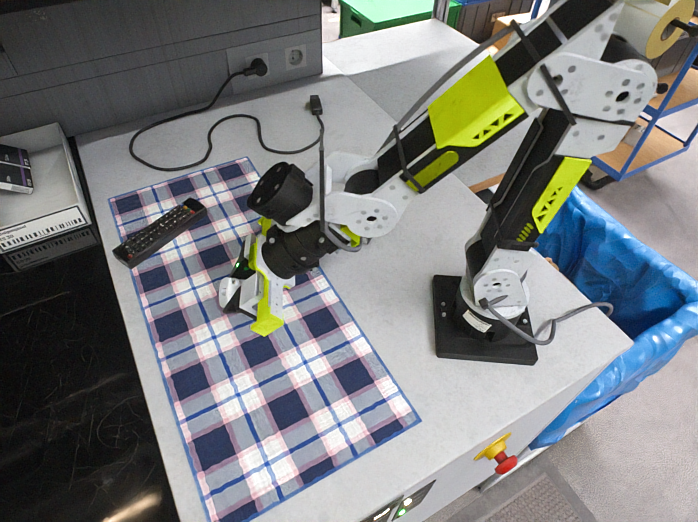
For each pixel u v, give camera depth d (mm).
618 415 1627
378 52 1284
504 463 662
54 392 602
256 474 539
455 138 398
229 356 641
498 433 594
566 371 637
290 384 615
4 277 725
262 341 657
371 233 491
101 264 747
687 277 1071
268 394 605
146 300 700
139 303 696
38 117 917
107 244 775
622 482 1478
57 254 759
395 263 761
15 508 520
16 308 687
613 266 1203
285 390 609
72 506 513
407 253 776
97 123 984
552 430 951
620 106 376
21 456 558
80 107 944
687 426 1603
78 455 550
